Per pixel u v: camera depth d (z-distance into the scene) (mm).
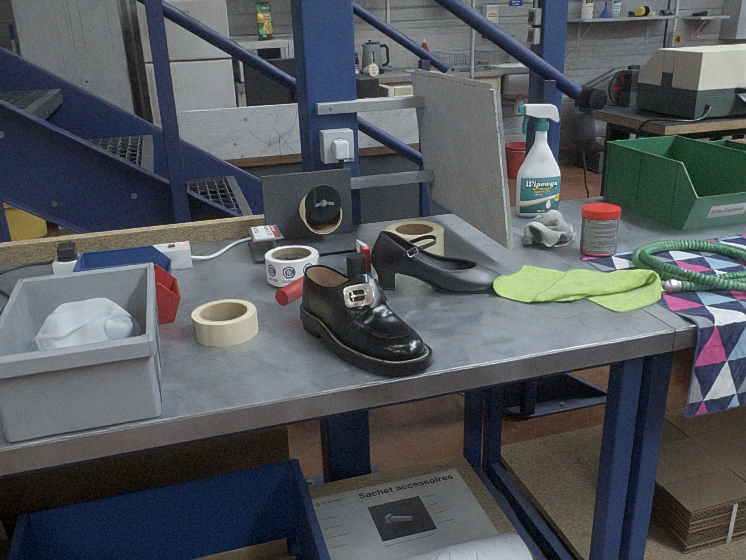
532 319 1153
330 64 1551
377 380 981
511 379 1044
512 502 1845
